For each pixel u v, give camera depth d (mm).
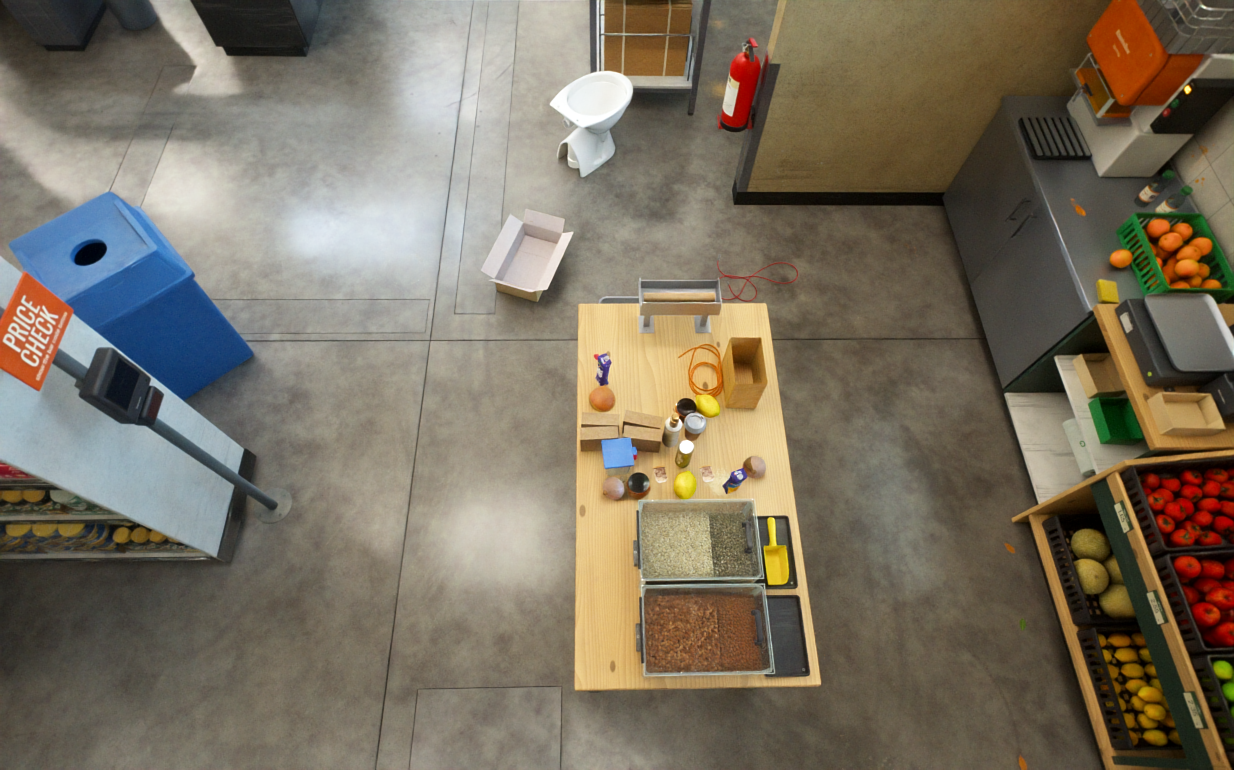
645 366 2511
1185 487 2434
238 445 3033
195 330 3058
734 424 2411
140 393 2086
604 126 3804
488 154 4130
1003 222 3345
